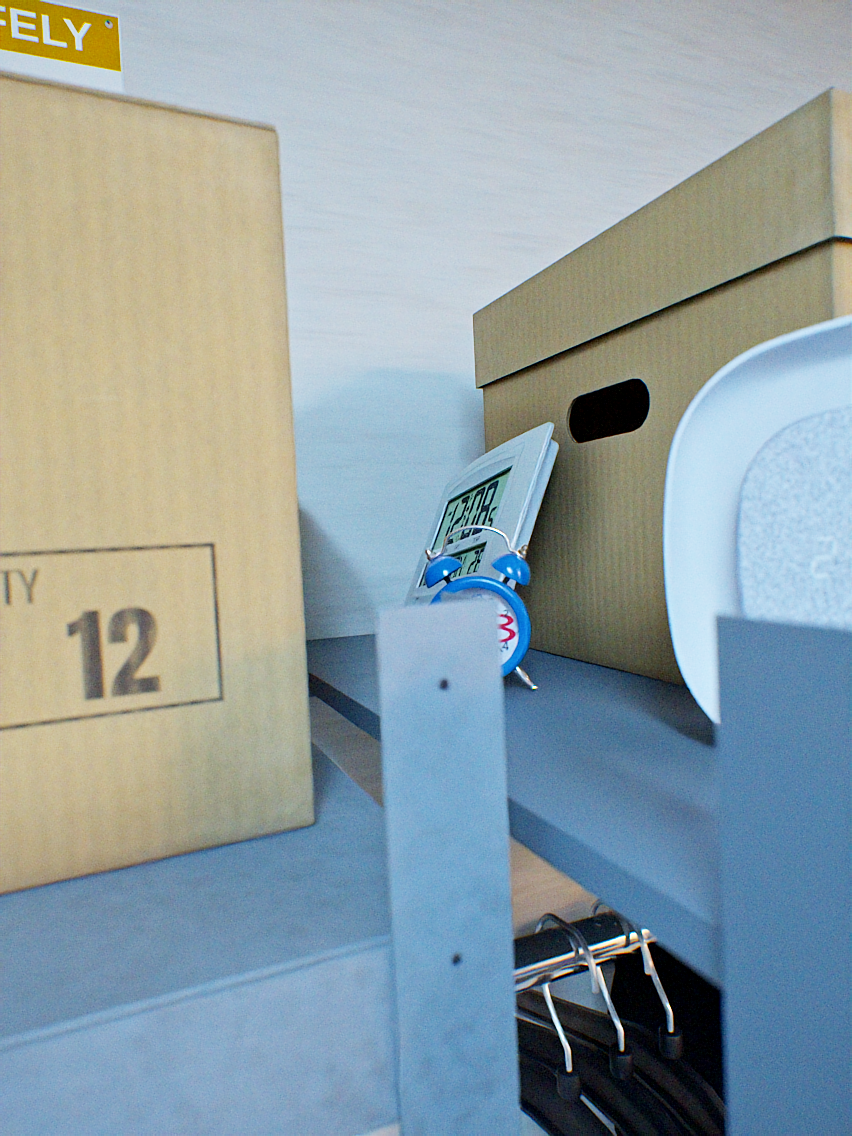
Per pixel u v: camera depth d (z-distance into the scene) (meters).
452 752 0.203
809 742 0.135
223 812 0.266
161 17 0.602
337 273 0.664
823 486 0.244
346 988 0.196
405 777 0.198
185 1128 0.181
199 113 0.258
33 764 0.240
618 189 0.781
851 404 0.248
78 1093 0.171
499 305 0.549
